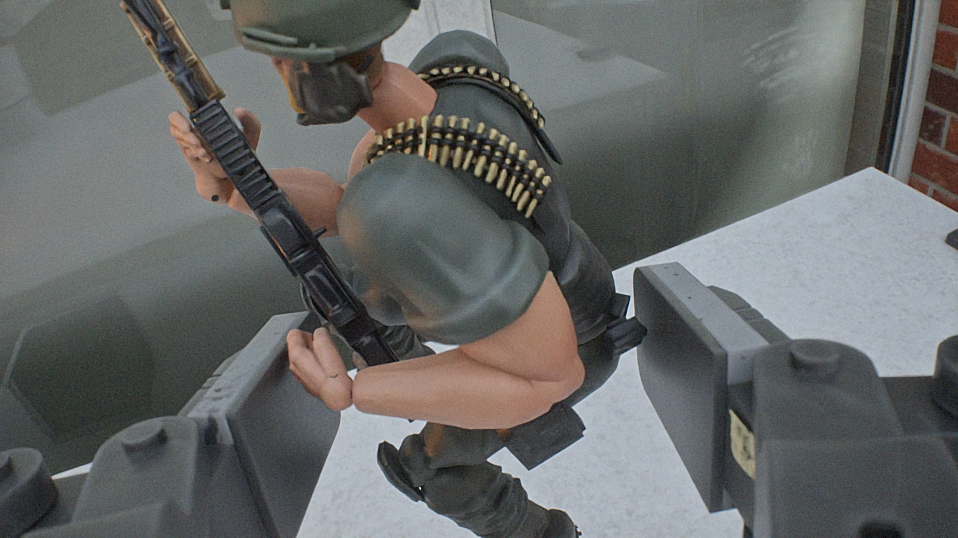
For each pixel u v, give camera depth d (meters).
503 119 0.075
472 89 0.075
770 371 0.054
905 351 0.421
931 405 0.050
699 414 0.069
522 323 0.064
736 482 0.062
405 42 0.576
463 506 0.109
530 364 0.067
